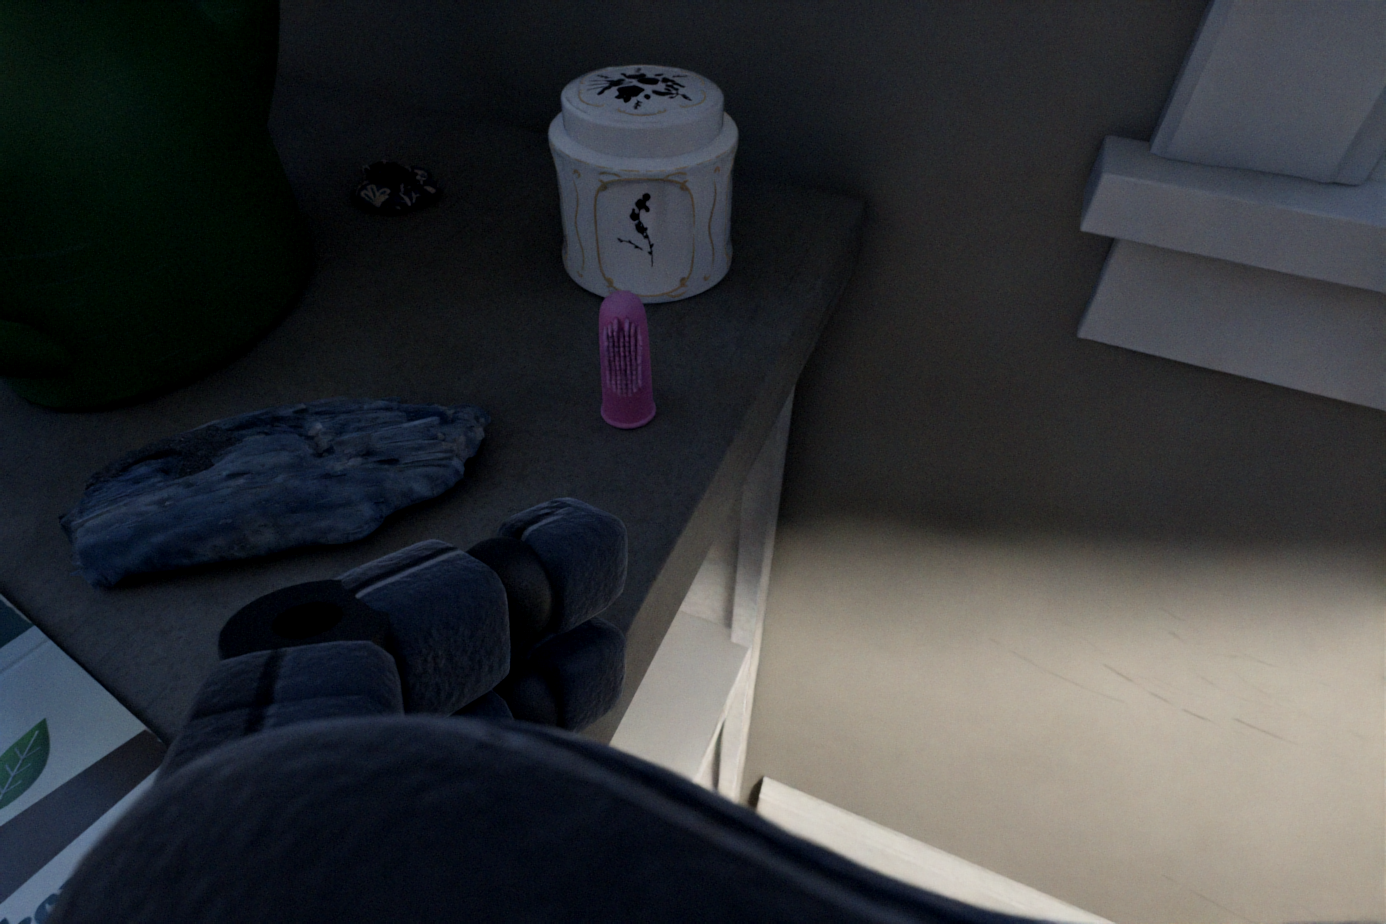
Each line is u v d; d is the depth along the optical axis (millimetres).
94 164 233
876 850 937
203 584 223
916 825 884
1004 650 627
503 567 98
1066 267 408
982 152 387
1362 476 419
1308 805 607
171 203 256
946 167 399
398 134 446
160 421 271
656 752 608
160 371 273
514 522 107
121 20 240
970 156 391
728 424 278
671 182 294
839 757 850
